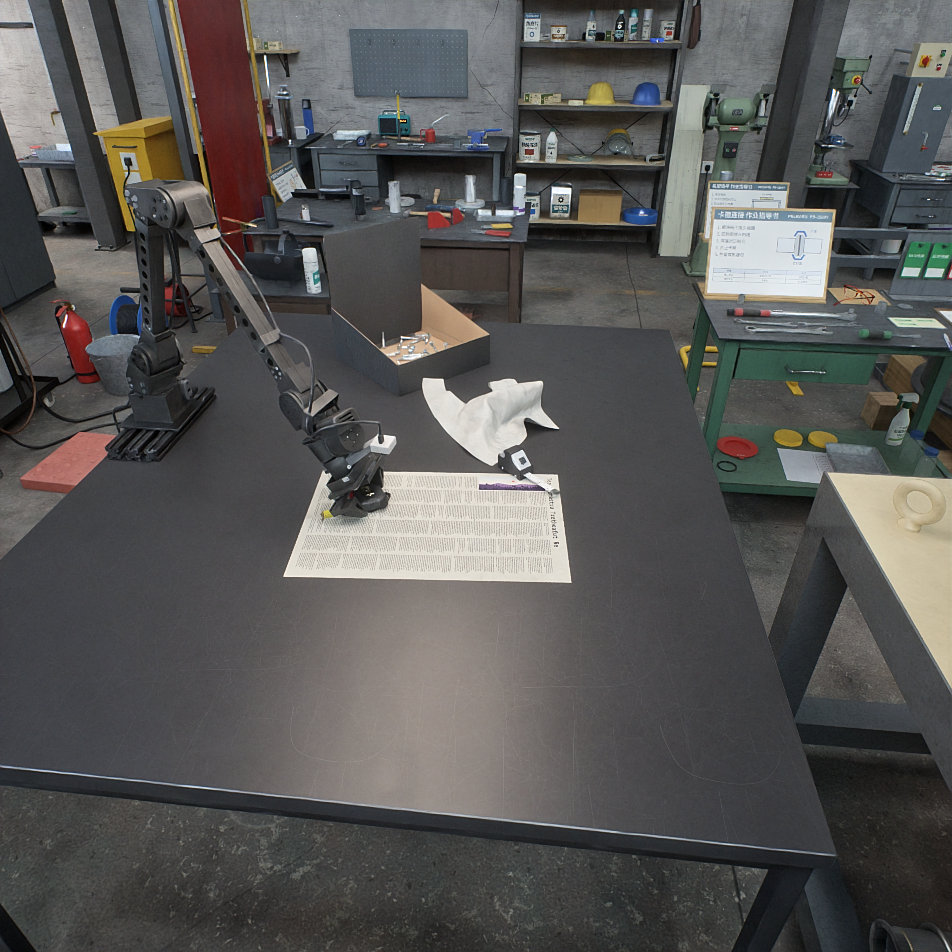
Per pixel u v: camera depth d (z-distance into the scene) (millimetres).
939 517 1267
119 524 1316
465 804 857
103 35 5547
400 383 1730
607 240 6127
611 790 873
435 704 979
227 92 3790
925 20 5057
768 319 2465
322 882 1648
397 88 5616
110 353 3759
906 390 3333
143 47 5655
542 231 6140
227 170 3843
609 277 5315
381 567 1217
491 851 1710
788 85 5275
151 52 5669
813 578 1532
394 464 1490
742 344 2368
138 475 1453
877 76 5272
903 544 1280
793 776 889
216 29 3629
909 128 4979
